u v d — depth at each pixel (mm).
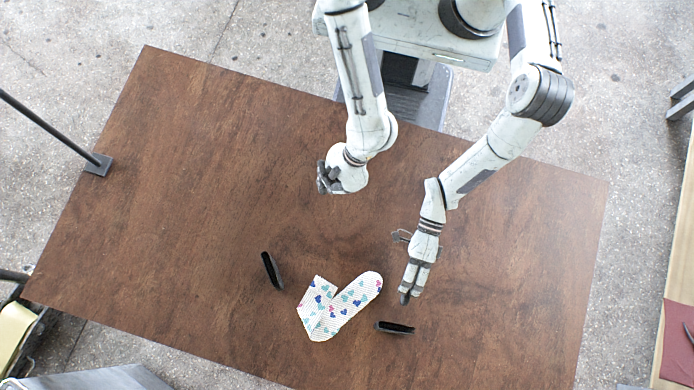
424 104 2136
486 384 1308
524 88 940
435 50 1355
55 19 2522
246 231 1410
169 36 2506
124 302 1353
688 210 2057
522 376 1314
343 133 1494
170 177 1450
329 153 1122
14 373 2023
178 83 1532
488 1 1239
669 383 1876
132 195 1434
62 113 2385
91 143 2346
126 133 1485
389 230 1415
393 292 1369
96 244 1394
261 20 2537
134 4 2552
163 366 2084
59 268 1375
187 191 1439
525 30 1014
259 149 1477
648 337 2140
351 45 880
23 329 1974
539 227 1423
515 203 1442
